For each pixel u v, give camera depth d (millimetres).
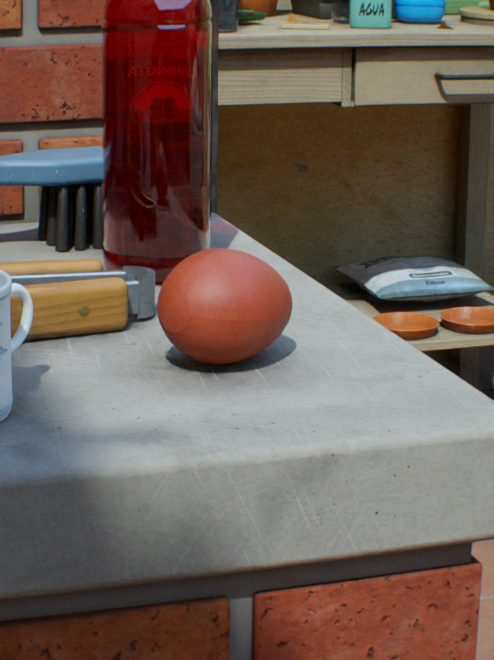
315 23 2914
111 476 707
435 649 798
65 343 887
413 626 790
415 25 3014
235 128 3357
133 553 719
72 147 1189
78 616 733
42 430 749
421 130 3487
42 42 1167
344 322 934
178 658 752
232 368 846
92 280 898
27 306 799
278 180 3415
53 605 731
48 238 1113
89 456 717
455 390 813
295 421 766
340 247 3497
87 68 1177
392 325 3147
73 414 772
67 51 1169
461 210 3515
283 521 738
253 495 730
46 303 882
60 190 1088
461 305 3317
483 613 2565
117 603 741
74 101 1180
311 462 735
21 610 727
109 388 811
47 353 868
